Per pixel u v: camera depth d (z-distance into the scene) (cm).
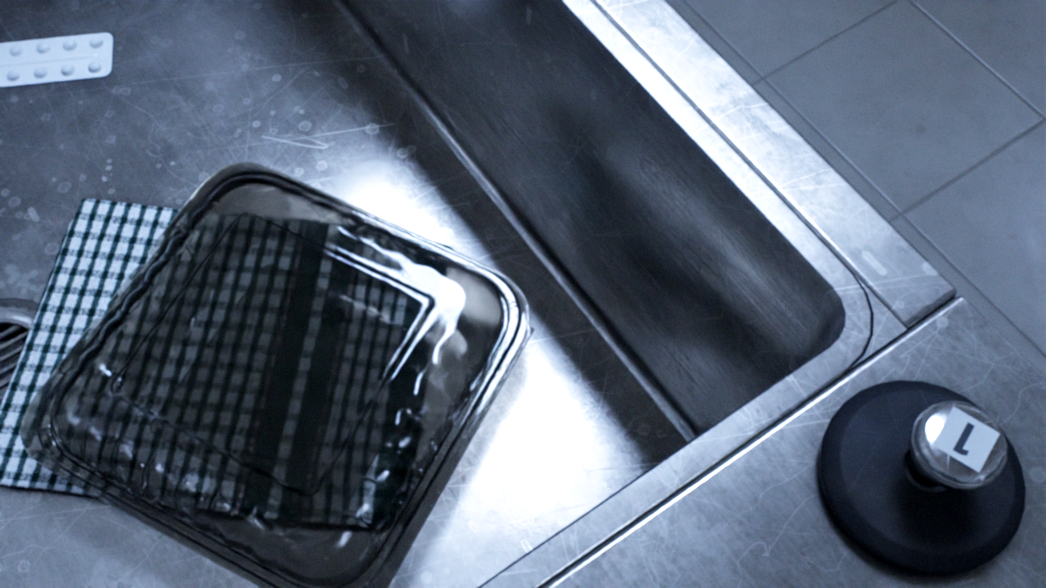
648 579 34.5
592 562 34.8
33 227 66.3
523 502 58.1
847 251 40.3
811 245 40.5
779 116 43.3
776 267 42.3
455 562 56.5
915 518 34.3
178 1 75.1
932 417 32.6
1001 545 34.3
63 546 56.9
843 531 35.3
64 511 57.8
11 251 65.5
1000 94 153.4
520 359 62.1
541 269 64.9
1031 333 135.4
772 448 36.6
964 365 38.1
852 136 149.9
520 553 56.7
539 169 59.1
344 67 72.3
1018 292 138.2
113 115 70.4
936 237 142.1
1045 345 134.6
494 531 57.3
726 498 35.8
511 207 66.5
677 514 35.6
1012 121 151.2
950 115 151.6
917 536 34.1
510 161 62.5
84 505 57.9
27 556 56.6
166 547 56.9
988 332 38.7
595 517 35.5
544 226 63.3
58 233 66.1
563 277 64.5
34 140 69.4
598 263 58.8
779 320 44.4
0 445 58.9
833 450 35.6
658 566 34.7
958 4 161.5
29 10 74.6
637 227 51.8
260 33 73.7
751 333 47.2
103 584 56.0
